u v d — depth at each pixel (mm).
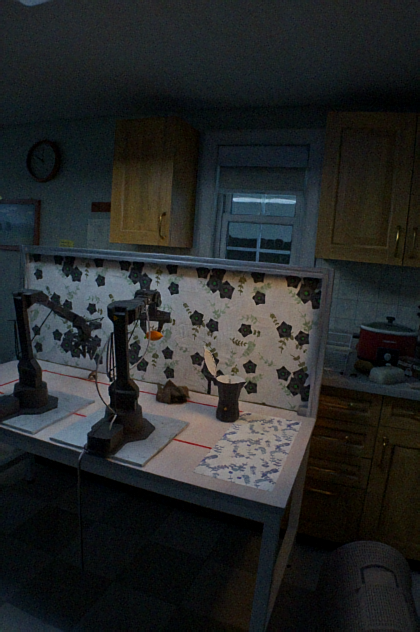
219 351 1830
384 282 2177
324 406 1789
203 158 2413
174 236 2290
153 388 1907
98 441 1245
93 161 2696
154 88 2098
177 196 2257
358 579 1294
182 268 1835
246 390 1816
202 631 1443
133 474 1217
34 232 2918
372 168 1833
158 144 2182
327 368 1777
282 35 1446
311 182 2229
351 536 1820
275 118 2255
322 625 1336
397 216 1825
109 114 2593
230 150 2374
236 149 2361
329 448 1801
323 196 1926
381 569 1328
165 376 1948
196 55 1677
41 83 2059
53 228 2885
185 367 1902
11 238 3027
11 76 1954
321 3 1205
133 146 2230
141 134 2210
